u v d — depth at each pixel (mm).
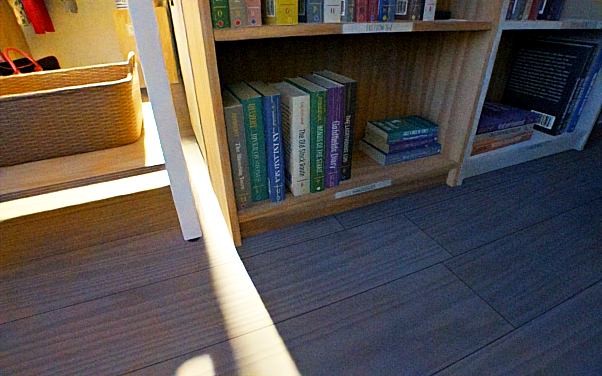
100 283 616
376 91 970
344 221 779
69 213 833
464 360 464
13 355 481
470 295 570
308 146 681
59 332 518
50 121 602
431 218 779
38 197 911
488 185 910
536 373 440
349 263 654
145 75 519
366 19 590
